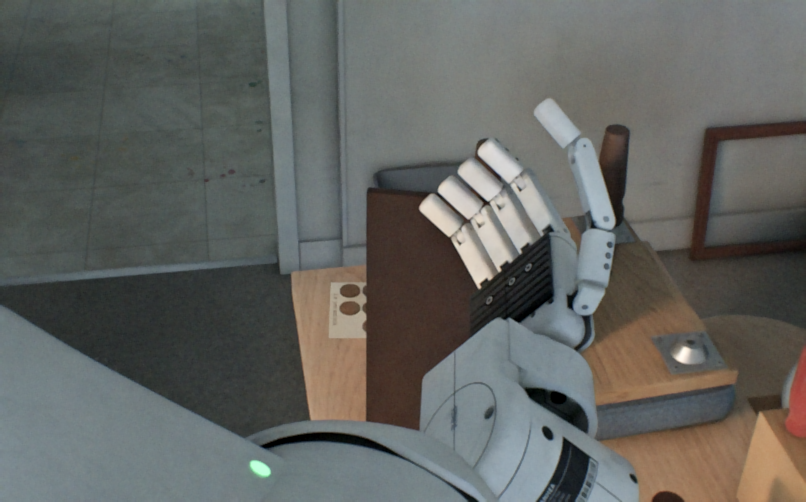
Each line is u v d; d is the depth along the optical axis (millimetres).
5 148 3216
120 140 3263
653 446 1108
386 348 1063
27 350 238
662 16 2449
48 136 3277
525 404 541
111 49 3777
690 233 2810
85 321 2565
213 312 2598
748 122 2654
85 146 3231
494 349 573
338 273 1342
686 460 1093
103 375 253
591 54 2475
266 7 2314
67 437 222
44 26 3927
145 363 2447
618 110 2573
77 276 2703
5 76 3598
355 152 2522
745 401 1164
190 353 2476
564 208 2713
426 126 2513
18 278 2693
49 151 3205
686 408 1099
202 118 3380
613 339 1135
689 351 1101
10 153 3193
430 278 1011
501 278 694
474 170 715
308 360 1209
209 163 3160
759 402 1280
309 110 2485
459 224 740
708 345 1126
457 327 1037
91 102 3457
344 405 1151
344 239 2653
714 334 1726
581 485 545
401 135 2516
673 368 1094
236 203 2988
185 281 2697
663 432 1124
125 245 2819
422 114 2493
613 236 628
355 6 2316
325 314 1276
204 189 3045
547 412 561
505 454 522
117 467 224
